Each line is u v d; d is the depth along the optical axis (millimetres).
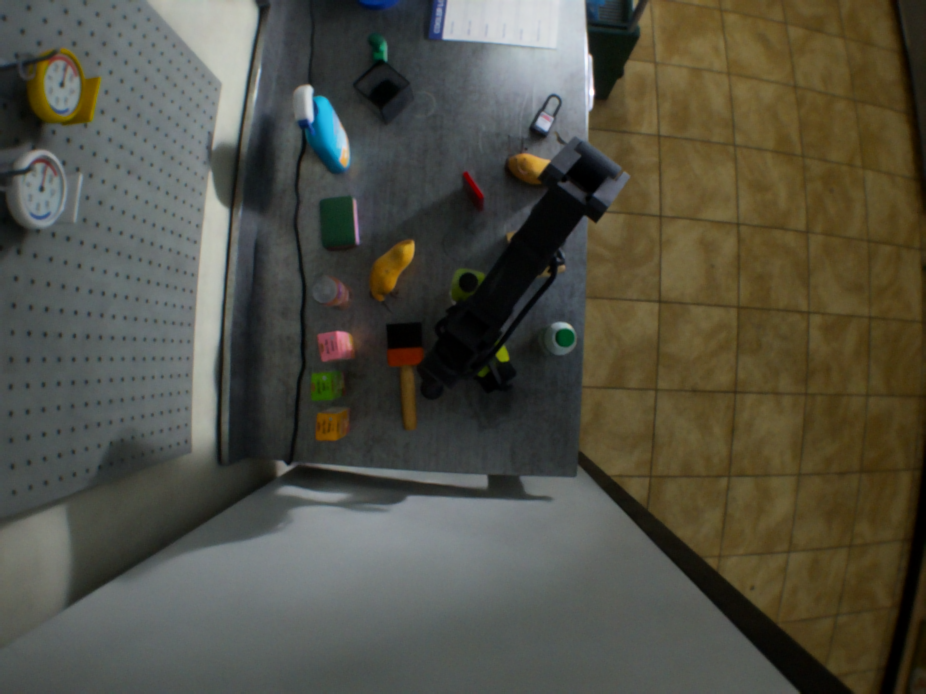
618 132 1948
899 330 1909
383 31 1083
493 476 1290
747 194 1933
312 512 917
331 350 957
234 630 485
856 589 1897
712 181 1937
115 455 623
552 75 1073
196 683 383
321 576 648
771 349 1923
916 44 1805
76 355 544
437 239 1074
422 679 434
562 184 637
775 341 1923
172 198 736
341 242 1046
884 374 1909
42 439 485
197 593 553
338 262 1078
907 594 1856
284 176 1083
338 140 976
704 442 1925
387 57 1082
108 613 467
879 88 1924
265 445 1076
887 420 1906
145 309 690
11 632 432
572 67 1073
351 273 1077
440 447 1068
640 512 998
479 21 1076
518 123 1073
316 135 910
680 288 1935
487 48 1077
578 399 1063
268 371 1078
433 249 1074
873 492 1903
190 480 880
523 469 1064
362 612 559
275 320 1079
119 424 634
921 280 1909
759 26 1940
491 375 939
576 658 476
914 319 1908
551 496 1115
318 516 897
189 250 803
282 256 1080
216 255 955
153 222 692
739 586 1912
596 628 538
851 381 1913
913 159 1916
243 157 994
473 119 1076
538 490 1165
